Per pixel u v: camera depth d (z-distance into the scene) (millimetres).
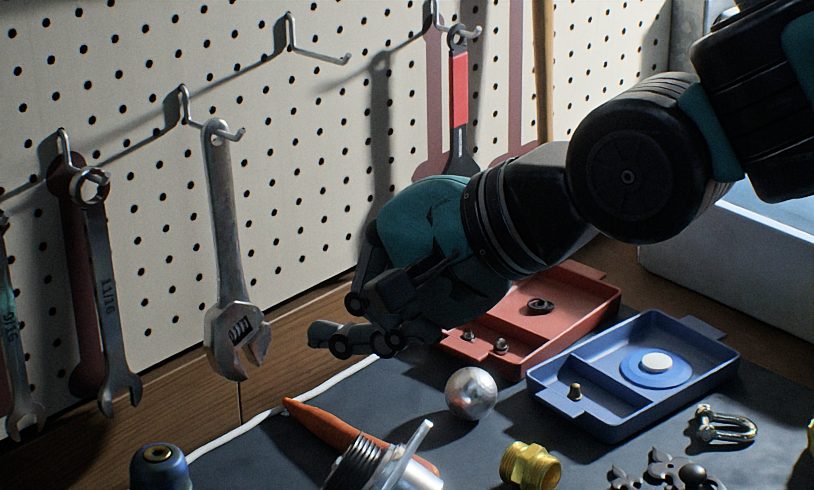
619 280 1492
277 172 1222
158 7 1089
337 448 1249
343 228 1297
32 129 1047
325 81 1227
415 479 1138
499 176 806
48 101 1049
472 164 1341
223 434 1277
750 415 1291
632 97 745
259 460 1250
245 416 1288
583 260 1527
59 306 1112
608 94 1503
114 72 1080
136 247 1145
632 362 1347
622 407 1297
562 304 1442
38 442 1141
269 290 1258
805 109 701
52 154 1065
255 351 1200
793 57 694
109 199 1113
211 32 1130
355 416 1300
